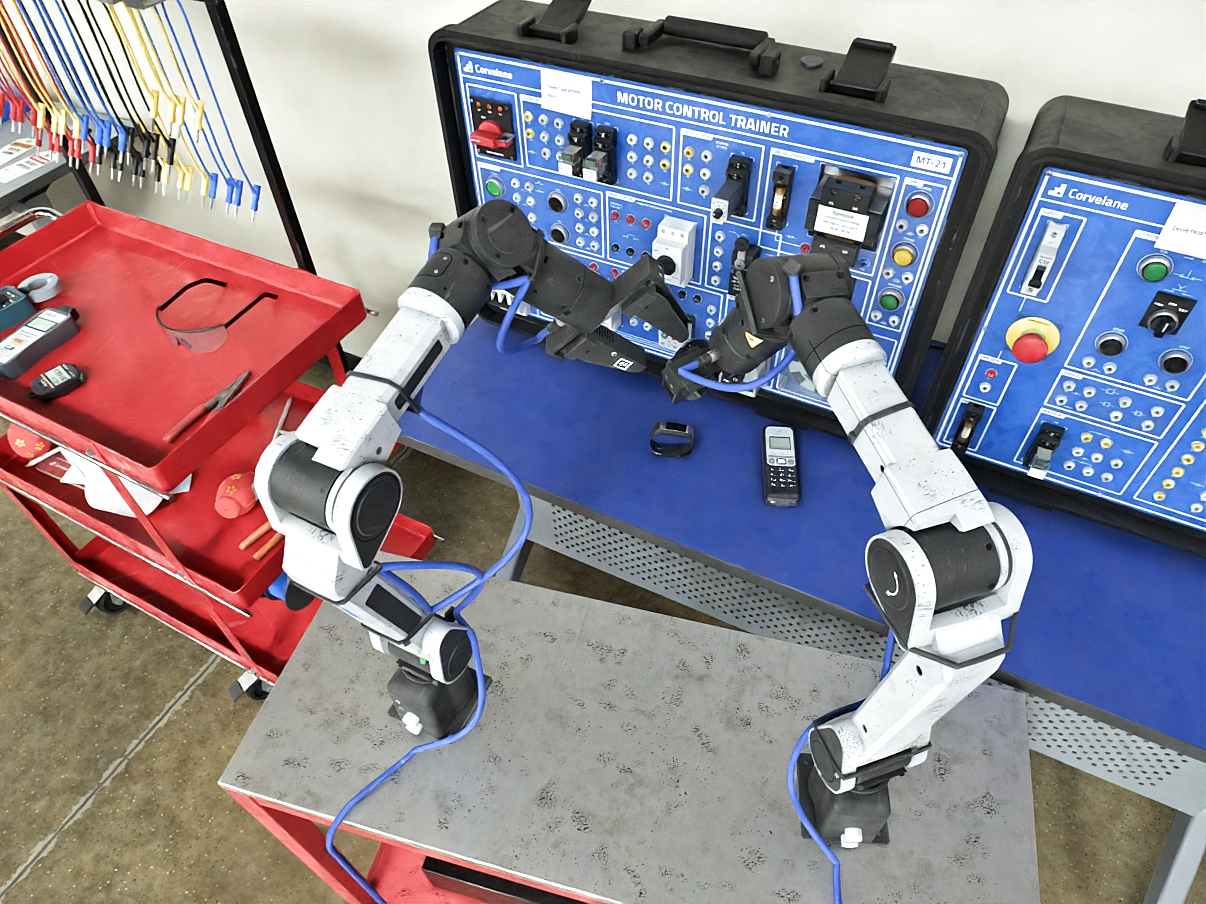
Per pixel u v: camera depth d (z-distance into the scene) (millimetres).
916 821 818
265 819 931
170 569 1373
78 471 1484
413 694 831
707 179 1023
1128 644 971
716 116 958
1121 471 1030
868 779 730
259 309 1373
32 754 1655
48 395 1217
